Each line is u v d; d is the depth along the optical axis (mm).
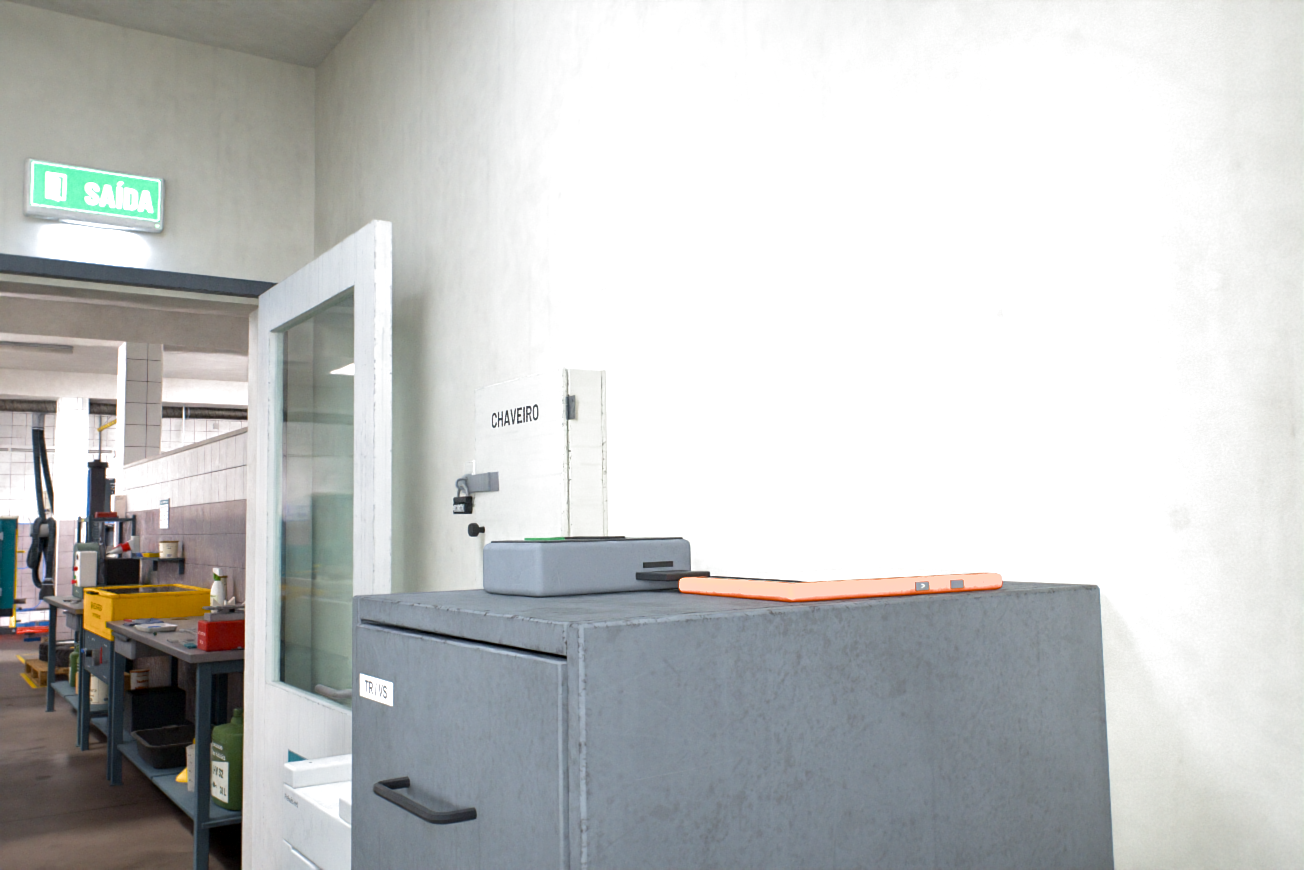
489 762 874
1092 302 1143
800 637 887
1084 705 1087
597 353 1952
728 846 830
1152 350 1086
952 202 1300
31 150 2918
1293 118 983
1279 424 984
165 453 8321
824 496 1463
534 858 808
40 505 14152
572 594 1093
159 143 3101
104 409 14534
